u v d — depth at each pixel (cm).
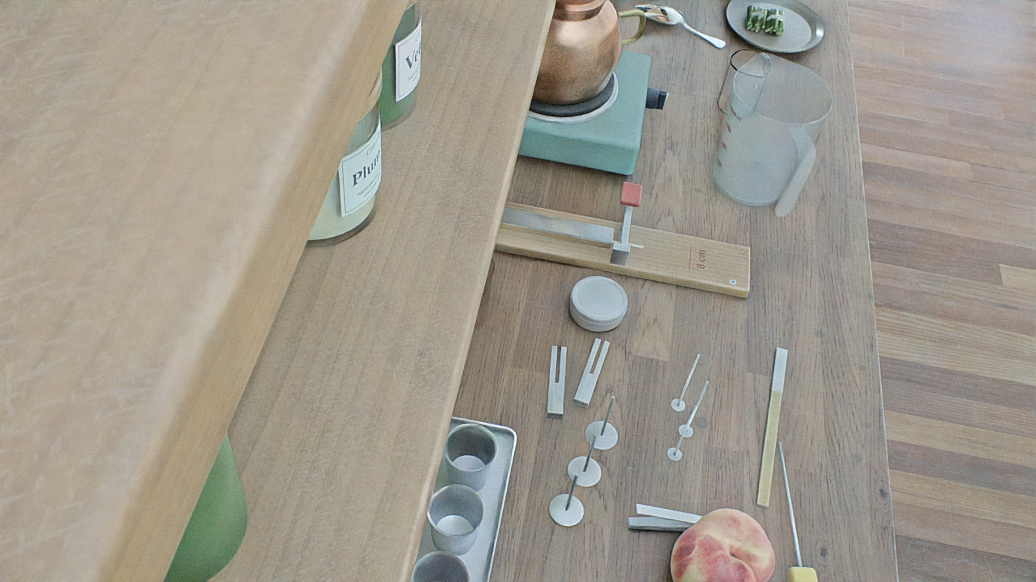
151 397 10.0
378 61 16.5
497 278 110.5
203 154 12.3
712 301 111.3
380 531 41.1
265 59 13.6
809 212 122.1
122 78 13.1
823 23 148.9
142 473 9.7
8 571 8.7
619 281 112.0
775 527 93.9
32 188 11.7
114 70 13.2
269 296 12.7
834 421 102.4
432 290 49.7
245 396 44.7
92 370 10.2
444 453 89.3
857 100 283.5
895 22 311.0
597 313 105.7
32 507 9.1
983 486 204.2
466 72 61.0
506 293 109.3
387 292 49.3
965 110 285.3
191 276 11.1
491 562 87.5
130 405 9.9
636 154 119.0
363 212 51.1
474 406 99.4
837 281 115.1
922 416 214.1
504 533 90.9
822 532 94.0
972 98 289.3
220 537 37.6
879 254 244.5
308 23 14.2
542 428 98.5
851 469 98.8
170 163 12.2
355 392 45.4
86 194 11.7
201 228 11.5
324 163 14.2
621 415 100.4
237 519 38.8
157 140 12.4
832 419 102.5
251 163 12.3
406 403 45.2
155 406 10.0
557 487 94.5
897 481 203.0
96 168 12.0
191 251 11.3
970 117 283.4
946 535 196.0
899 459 206.5
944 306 235.4
